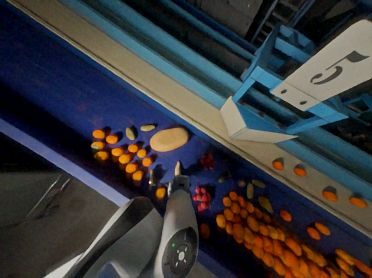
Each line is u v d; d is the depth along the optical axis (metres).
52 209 0.946
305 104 0.354
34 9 0.614
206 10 3.252
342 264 0.517
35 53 0.621
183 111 0.582
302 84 0.320
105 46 0.644
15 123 0.386
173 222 0.169
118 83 0.676
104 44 0.650
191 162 0.575
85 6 0.602
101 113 0.564
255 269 0.443
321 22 3.151
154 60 0.624
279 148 0.655
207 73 0.794
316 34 2.957
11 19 0.681
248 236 0.418
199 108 0.628
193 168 0.563
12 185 0.689
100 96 0.608
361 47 0.233
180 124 0.664
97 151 0.478
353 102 1.176
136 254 0.156
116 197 0.343
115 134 0.533
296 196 0.608
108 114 0.572
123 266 0.150
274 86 0.357
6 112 0.429
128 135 0.519
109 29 0.631
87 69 0.669
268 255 0.443
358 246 0.619
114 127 0.548
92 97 0.592
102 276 0.415
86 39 0.625
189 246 0.151
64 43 0.638
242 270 0.406
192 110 0.604
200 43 0.969
